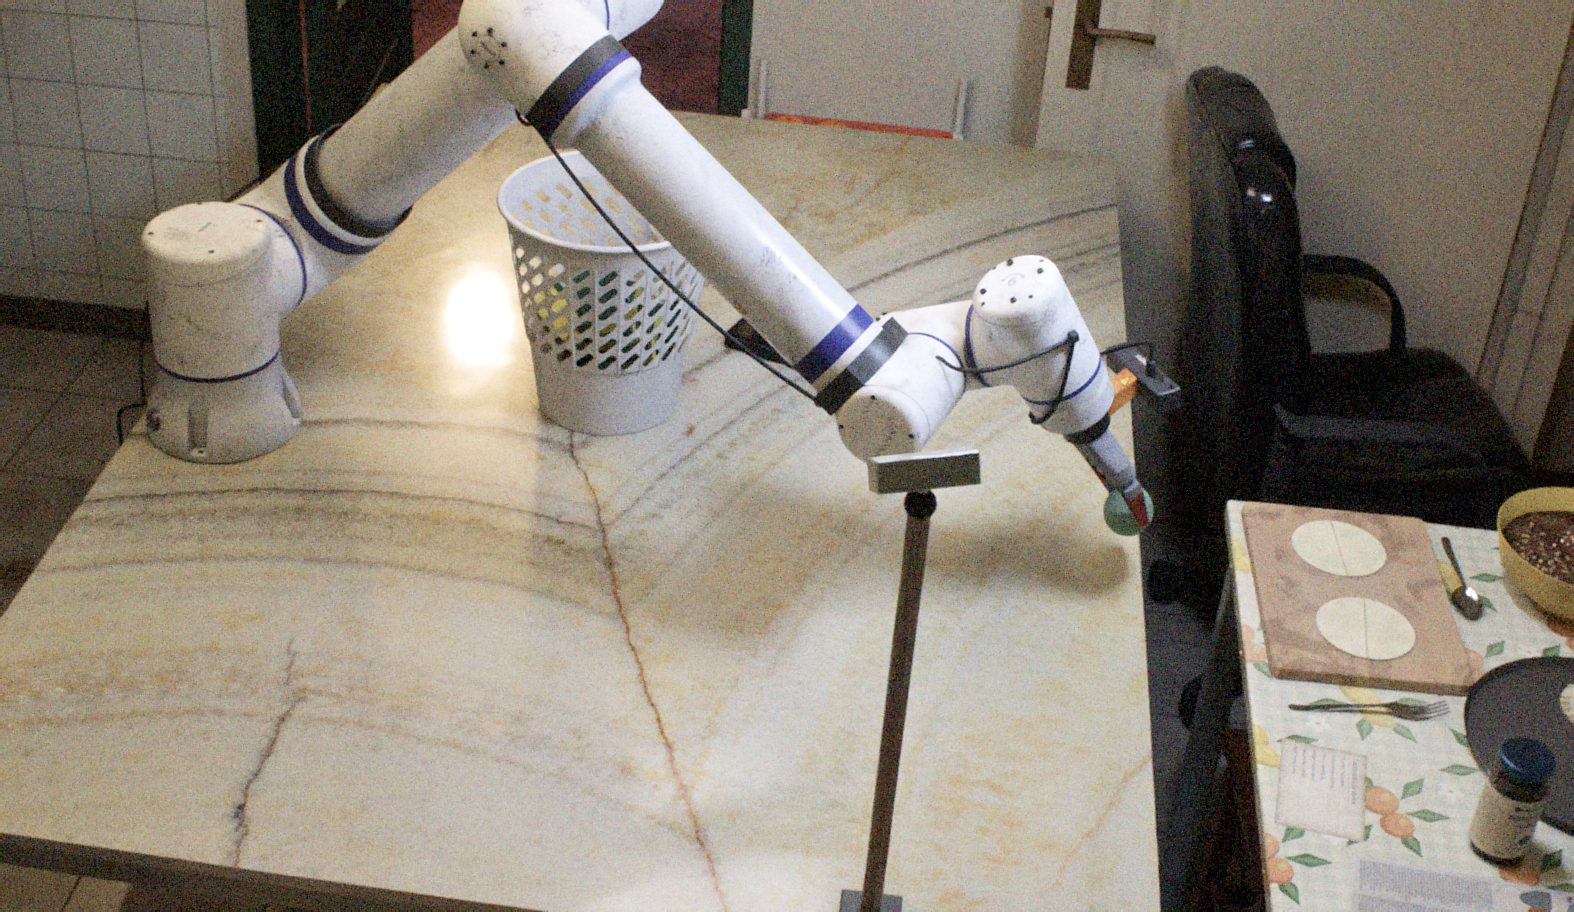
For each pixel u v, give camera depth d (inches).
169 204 164.28
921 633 91.25
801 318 83.15
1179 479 155.02
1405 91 136.12
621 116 82.57
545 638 89.36
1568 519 103.29
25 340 170.93
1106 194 131.18
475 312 113.33
